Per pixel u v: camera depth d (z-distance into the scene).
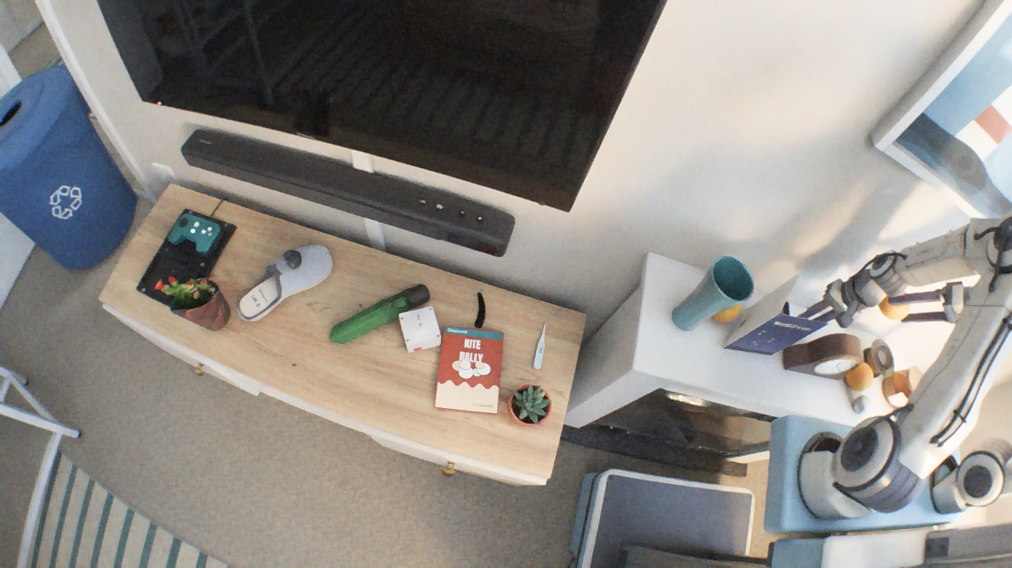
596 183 0.747
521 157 0.631
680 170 0.669
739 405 0.882
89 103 0.785
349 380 0.888
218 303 0.804
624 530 1.093
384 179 0.826
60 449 0.938
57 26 0.535
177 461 1.086
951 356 0.355
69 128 0.893
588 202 0.795
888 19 0.343
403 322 0.917
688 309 0.748
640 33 0.417
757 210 0.692
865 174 0.547
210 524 1.027
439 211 0.814
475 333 0.980
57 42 0.571
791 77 0.467
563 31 0.438
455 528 1.210
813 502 0.451
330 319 0.940
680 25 0.460
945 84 0.347
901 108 0.419
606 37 0.432
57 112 0.804
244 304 0.888
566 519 1.282
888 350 0.819
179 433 1.130
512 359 0.983
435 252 1.088
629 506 1.129
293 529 1.097
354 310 0.962
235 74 0.577
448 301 1.018
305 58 0.534
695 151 0.627
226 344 0.857
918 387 0.382
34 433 0.915
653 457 1.388
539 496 1.304
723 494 1.185
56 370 1.057
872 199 0.581
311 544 1.089
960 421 0.320
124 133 0.912
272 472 1.163
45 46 1.809
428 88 0.552
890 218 0.597
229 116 0.674
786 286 0.718
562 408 0.952
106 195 1.193
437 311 1.001
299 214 1.086
